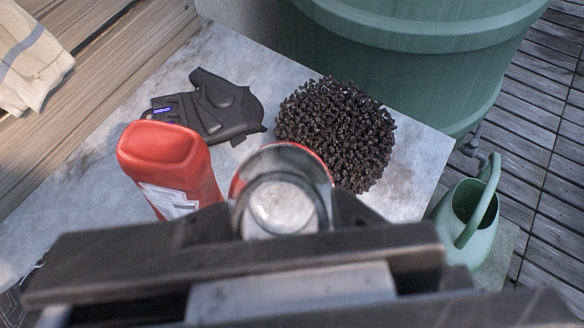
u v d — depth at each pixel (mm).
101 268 75
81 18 462
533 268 1303
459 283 93
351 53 627
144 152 325
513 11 551
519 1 541
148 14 550
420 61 599
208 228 102
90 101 524
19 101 374
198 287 72
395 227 75
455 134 765
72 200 493
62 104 487
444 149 517
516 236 1324
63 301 74
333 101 495
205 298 70
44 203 492
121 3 503
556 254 1324
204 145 338
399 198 480
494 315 59
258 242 76
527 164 1514
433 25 542
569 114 1638
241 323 63
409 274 74
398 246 71
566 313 58
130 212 482
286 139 464
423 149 518
